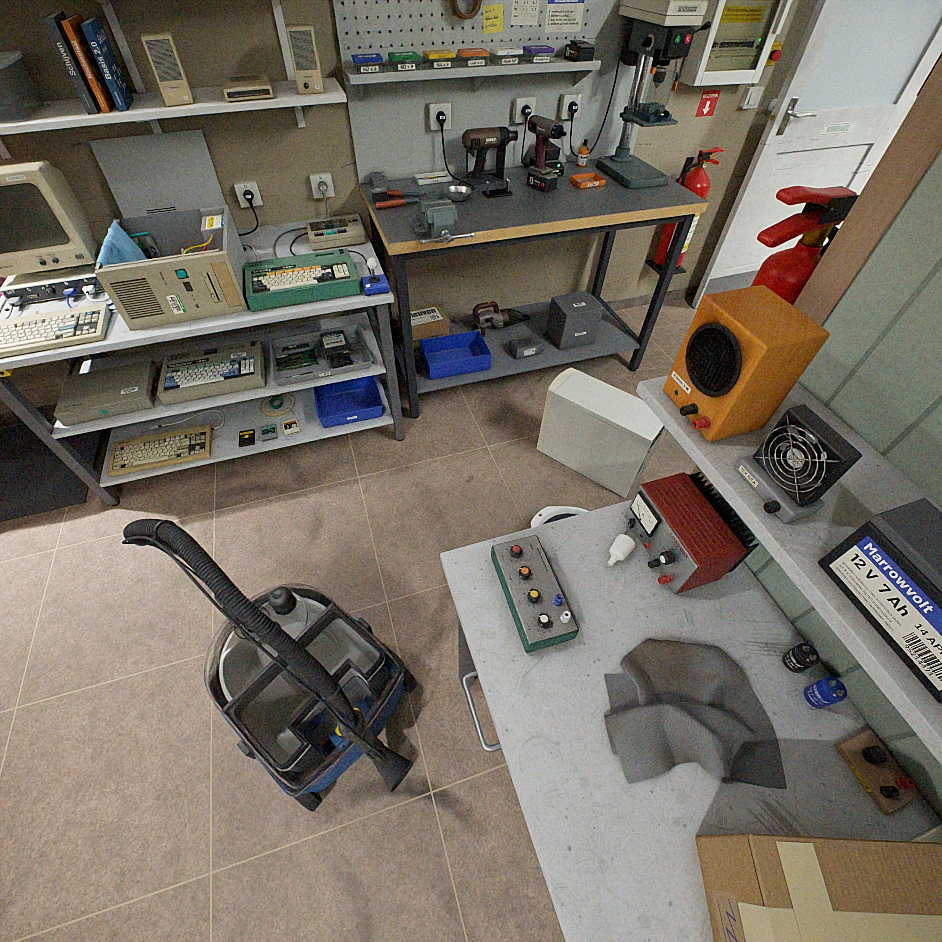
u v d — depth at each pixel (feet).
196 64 4.922
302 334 6.211
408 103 5.724
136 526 2.657
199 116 5.254
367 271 5.493
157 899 3.743
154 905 3.719
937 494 1.781
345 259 5.288
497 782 4.301
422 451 6.924
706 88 6.726
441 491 6.454
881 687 1.394
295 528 6.056
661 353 8.493
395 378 6.115
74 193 5.407
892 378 1.840
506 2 5.272
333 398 6.909
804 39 6.238
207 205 5.775
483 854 3.963
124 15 4.488
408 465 6.752
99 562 5.715
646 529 2.776
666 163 7.417
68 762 4.354
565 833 2.003
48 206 4.540
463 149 6.307
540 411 7.488
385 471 6.676
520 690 2.378
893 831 1.998
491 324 8.067
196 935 3.610
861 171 8.224
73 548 5.837
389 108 5.703
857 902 1.492
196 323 4.797
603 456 6.148
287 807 4.163
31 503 6.255
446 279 7.775
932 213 1.589
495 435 7.142
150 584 5.536
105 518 6.130
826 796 2.084
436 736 4.542
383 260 6.944
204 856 3.929
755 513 1.740
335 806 4.172
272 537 5.967
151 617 5.278
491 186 6.191
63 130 4.970
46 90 4.699
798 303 2.140
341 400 6.882
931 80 1.493
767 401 1.848
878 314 1.834
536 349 7.425
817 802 2.070
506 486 6.519
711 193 8.081
